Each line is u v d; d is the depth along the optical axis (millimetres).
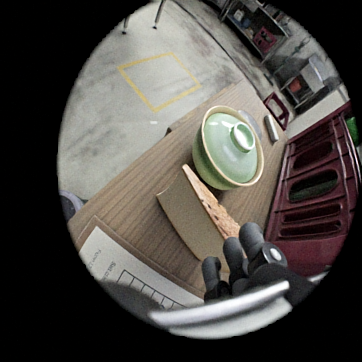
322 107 1158
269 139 408
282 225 246
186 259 181
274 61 3257
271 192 327
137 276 142
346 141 229
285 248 200
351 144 212
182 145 240
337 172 212
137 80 1172
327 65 2589
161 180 201
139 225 166
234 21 2713
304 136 391
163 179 203
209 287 65
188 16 2169
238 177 185
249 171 194
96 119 884
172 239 181
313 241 170
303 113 1446
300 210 235
